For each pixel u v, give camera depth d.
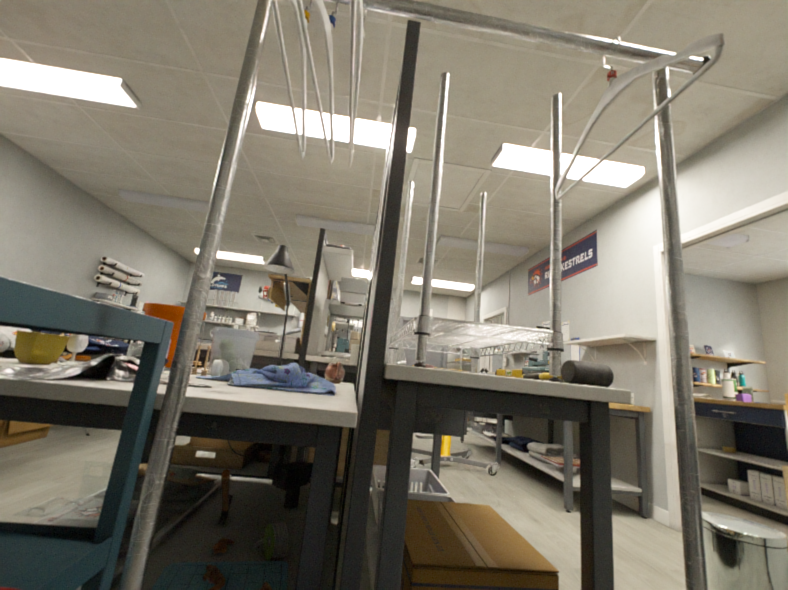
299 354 2.484
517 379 0.756
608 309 3.435
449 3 1.824
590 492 0.760
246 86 0.570
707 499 3.401
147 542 0.432
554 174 0.934
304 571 0.668
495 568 0.769
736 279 5.218
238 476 2.097
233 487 1.817
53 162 3.920
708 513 1.493
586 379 0.824
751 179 2.279
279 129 2.849
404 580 0.802
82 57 2.425
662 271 2.861
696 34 1.846
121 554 1.108
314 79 0.551
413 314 7.900
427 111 2.576
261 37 0.596
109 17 2.107
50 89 2.672
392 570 0.683
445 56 2.126
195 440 2.385
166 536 1.264
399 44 2.080
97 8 2.058
